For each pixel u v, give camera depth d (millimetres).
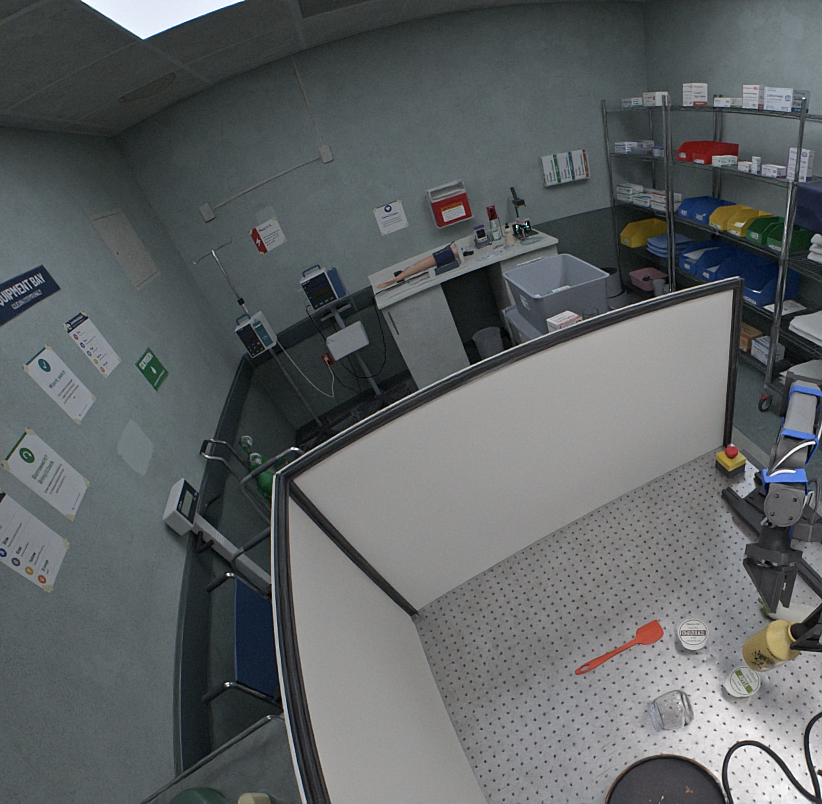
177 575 1112
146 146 907
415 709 794
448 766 785
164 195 1170
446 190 2362
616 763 909
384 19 1150
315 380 2792
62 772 419
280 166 1556
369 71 1430
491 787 877
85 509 713
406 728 704
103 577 741
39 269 492
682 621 1089
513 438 939
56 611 539
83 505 706
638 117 2614
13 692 362
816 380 805
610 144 2714
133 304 1041
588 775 895
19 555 450
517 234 2844
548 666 1032
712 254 2798
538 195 2787
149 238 1153
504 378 817
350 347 2425
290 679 423
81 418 727
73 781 438
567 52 1944
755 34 1544
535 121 2290
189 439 1412
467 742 931
